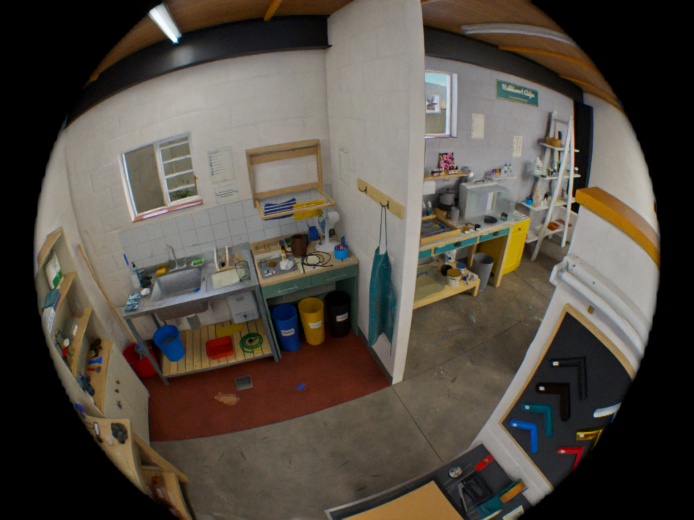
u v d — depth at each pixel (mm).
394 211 1702
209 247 2550
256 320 2956
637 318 367
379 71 1474
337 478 1690
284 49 1895
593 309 532
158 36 1247
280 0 1218
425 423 2057
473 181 3367
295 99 2246
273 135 2330
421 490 903
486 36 2059
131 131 1804
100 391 1320
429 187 2990
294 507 1460
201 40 1611
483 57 2496
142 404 1911
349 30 1621
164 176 2214
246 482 1610
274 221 2687
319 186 2663
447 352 2687
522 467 809
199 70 1819
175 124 1954
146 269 2359
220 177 2314
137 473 821
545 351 714
